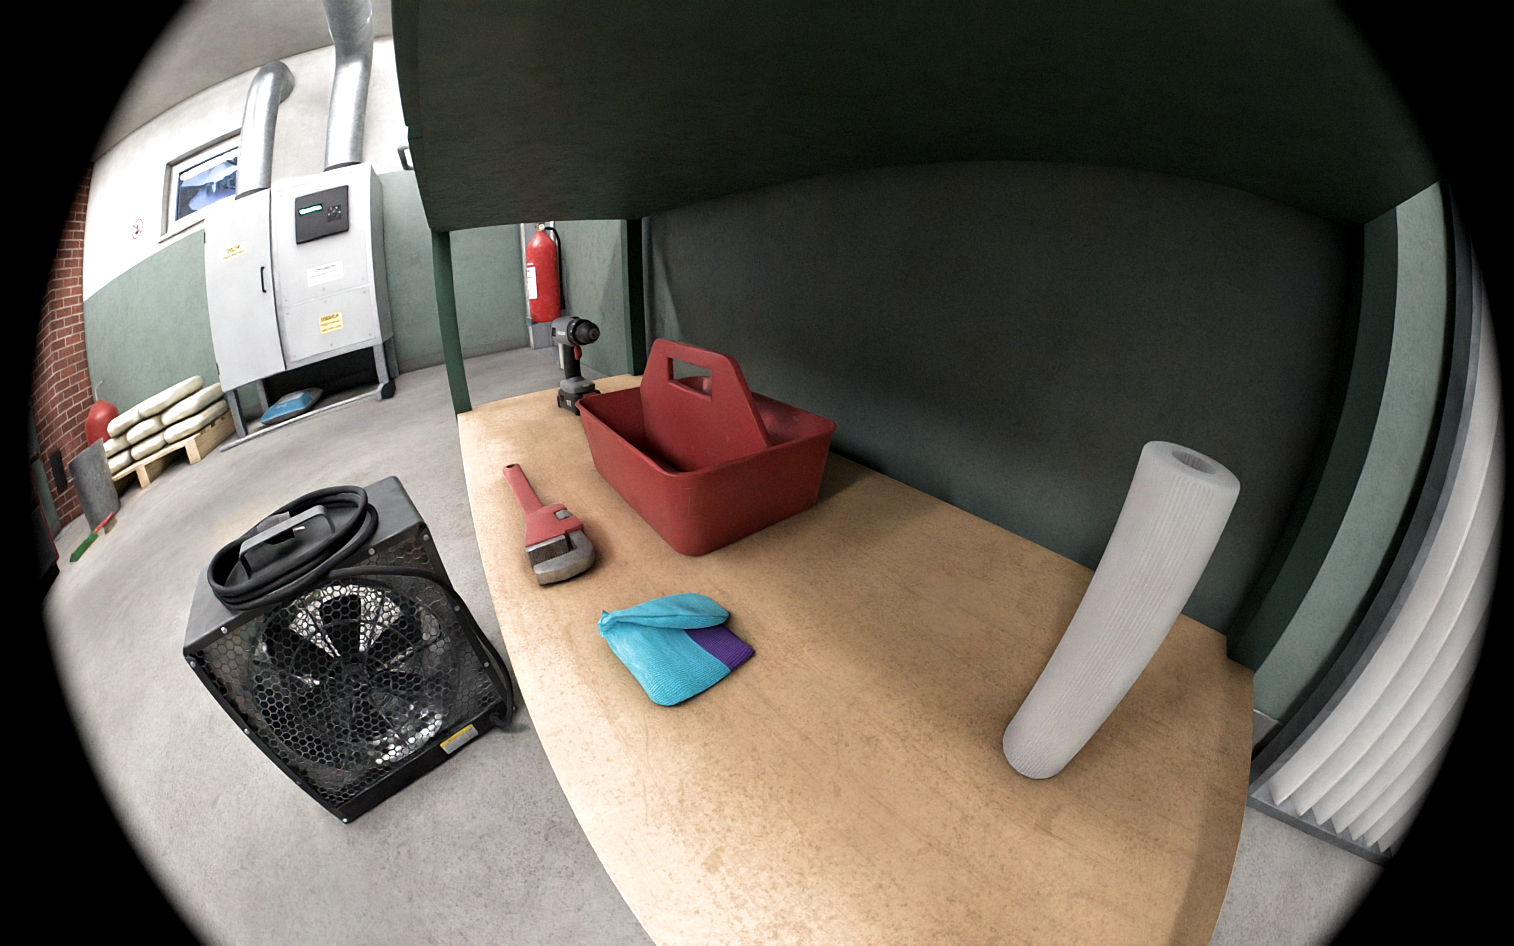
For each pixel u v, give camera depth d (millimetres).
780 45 209
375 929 136
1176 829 149
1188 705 245
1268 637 233
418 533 329
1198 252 282
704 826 219
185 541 524
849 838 211
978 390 559
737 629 390
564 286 1944
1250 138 118
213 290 952
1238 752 177
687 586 444
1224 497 126
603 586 436
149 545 418
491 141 324
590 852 307
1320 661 193
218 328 1053
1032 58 167
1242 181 181
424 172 383
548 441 804
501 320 2887
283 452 1174
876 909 164
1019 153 356
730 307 949
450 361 920
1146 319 356
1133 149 241
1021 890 156
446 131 263
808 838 213
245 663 169
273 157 1160
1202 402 324
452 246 2427
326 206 1344
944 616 401
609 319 1552
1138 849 150
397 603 356
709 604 396
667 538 500
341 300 1638
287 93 965
